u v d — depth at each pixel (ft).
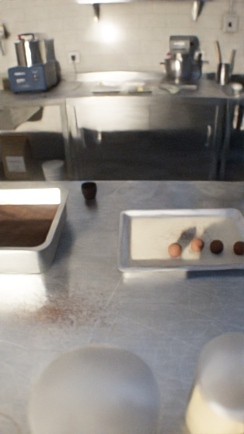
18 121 6.392
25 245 1.754
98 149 6.493
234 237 1.916
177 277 1.651
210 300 1.501
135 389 0.697
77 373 0.736
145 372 0.736
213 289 1.564
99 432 0.607
